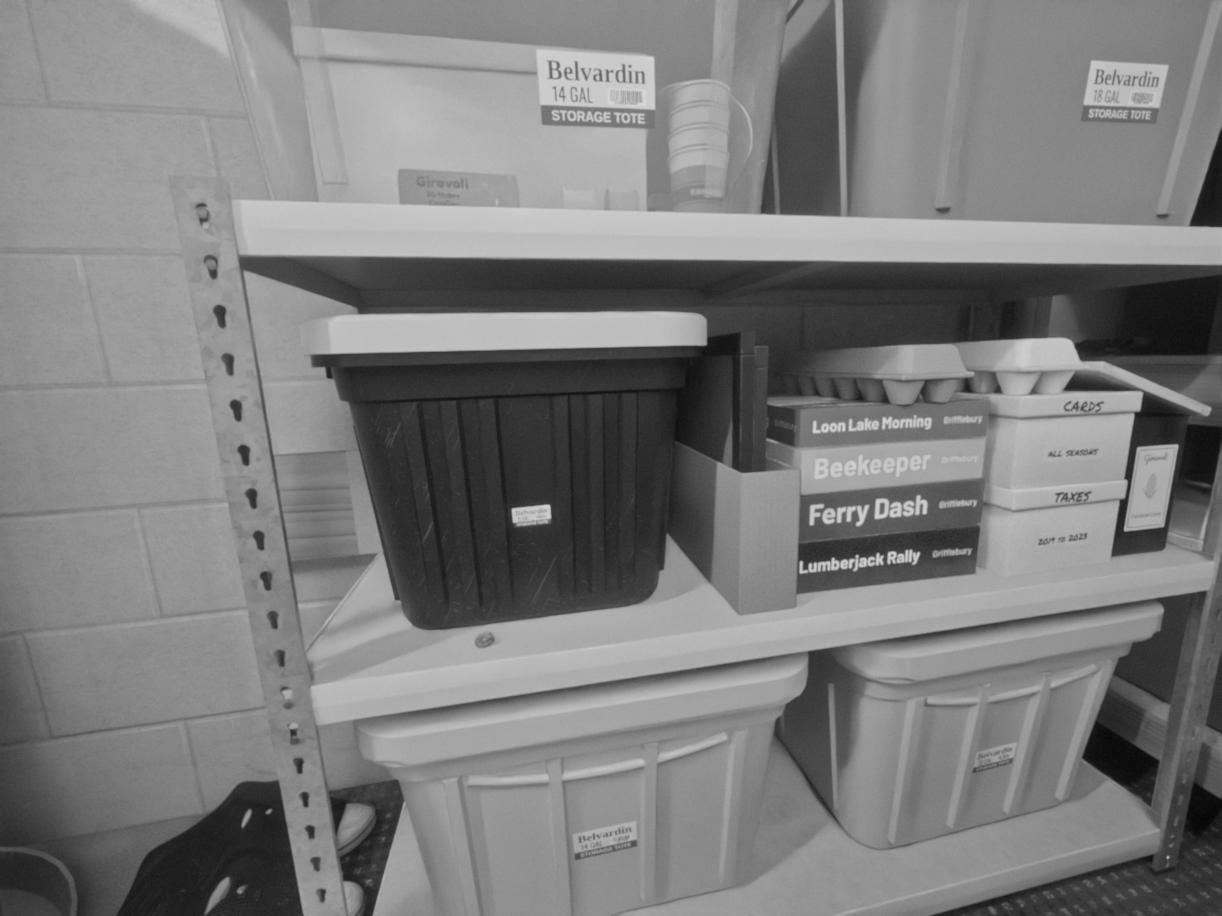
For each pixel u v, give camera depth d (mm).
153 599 861
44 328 763
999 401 647
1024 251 544
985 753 736
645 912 680
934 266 736
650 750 597
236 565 875
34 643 835
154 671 879
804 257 497
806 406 619
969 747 713
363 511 799
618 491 566
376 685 487
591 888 651
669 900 686
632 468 553
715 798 650
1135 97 590
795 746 909
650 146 647
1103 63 572
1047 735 757
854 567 639
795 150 712
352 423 872
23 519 802
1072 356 628
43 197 735
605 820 625
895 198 574
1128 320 1162
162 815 926
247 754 938
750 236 481
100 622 850
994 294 1018
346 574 915
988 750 735
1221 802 902
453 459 510
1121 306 1154
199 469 838
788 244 490
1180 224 648
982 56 545
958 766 731
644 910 683
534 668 517
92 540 825
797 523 579
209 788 935
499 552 547
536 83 539
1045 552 672
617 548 585
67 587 830
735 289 777
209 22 737
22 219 735
